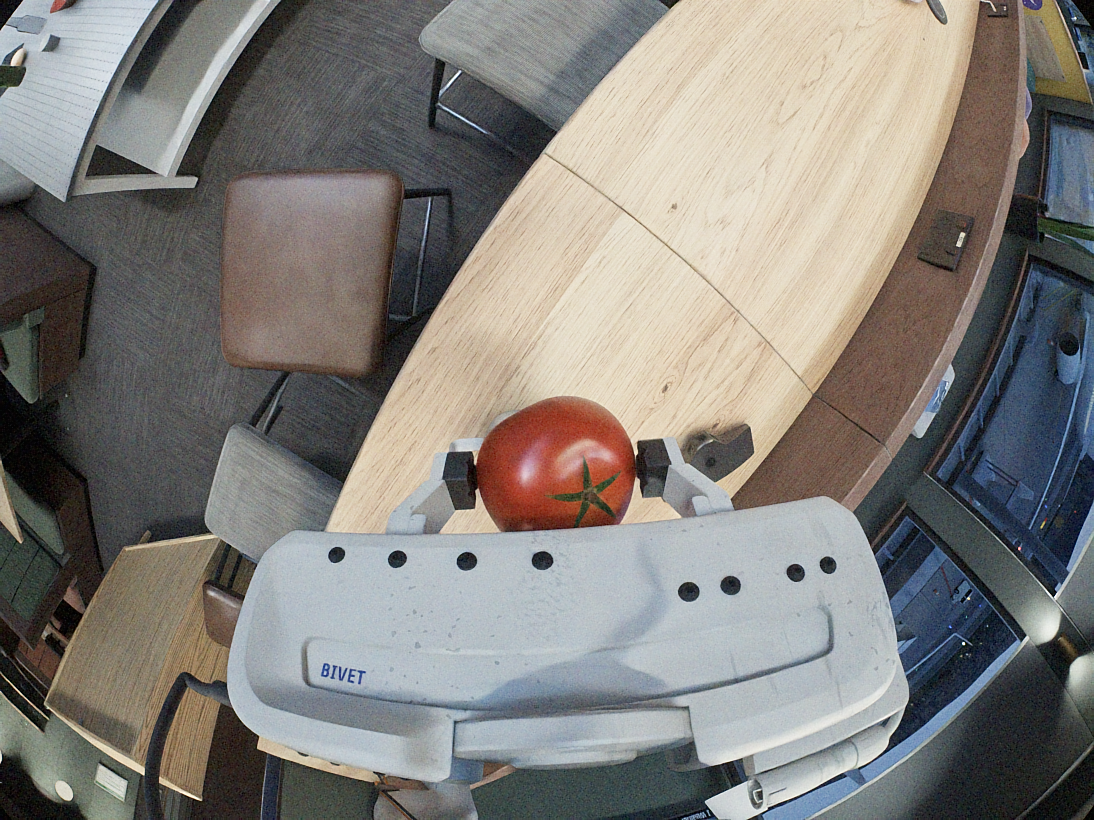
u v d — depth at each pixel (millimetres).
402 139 1099
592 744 61
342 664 87
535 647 90
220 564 1003
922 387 361
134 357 1162
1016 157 221
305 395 1432
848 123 340
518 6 443
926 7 198
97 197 777
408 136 1099
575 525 149
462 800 452
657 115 329
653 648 90
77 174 347
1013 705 578
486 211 1269
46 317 664
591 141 336
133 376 1194
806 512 113
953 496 1564
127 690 622
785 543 105
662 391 471
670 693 80
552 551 112
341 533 120
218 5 480
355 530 487
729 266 415
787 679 74
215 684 83
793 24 270
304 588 102
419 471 464
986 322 1571
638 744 67
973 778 512
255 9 554
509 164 1207
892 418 390
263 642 84
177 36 479
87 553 1329
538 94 539
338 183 549
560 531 118
